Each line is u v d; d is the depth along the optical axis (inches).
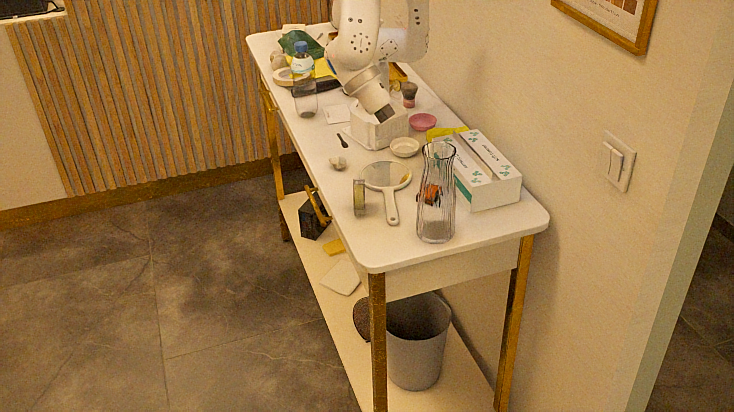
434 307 74.14
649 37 40.79
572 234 54.32
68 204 116.07
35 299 100.53
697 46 37.30
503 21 57.51
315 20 111.35
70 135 108.62
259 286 101.36
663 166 42.12
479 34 62.35
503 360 66.68
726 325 92.16
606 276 50.94
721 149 41.56
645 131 43.03
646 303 48.63
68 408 84.21
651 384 55.87
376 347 58.53
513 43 56.70
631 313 48.88
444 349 79.01
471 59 65.14
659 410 81.34
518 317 62.91
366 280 55.99
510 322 63.06
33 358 91.09
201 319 96.11
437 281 56.64
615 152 45.32
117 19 101.55
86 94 105.72
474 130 62.24
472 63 65.12
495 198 56.44
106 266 106.19
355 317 83.04
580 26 47.20
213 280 102.76
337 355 89.91
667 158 41.61
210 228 113.38
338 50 48.27
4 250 110.24
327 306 85.38
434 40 72.90
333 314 84.20
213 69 110.31
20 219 114.68
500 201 56.84
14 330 95.46
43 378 88.23
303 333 93.32
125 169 116.02
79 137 110.05
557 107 52.33
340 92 75.48
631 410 57.33
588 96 48.11
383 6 86.56
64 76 103.03
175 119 113.84
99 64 103.76
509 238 54.45
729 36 36.36
